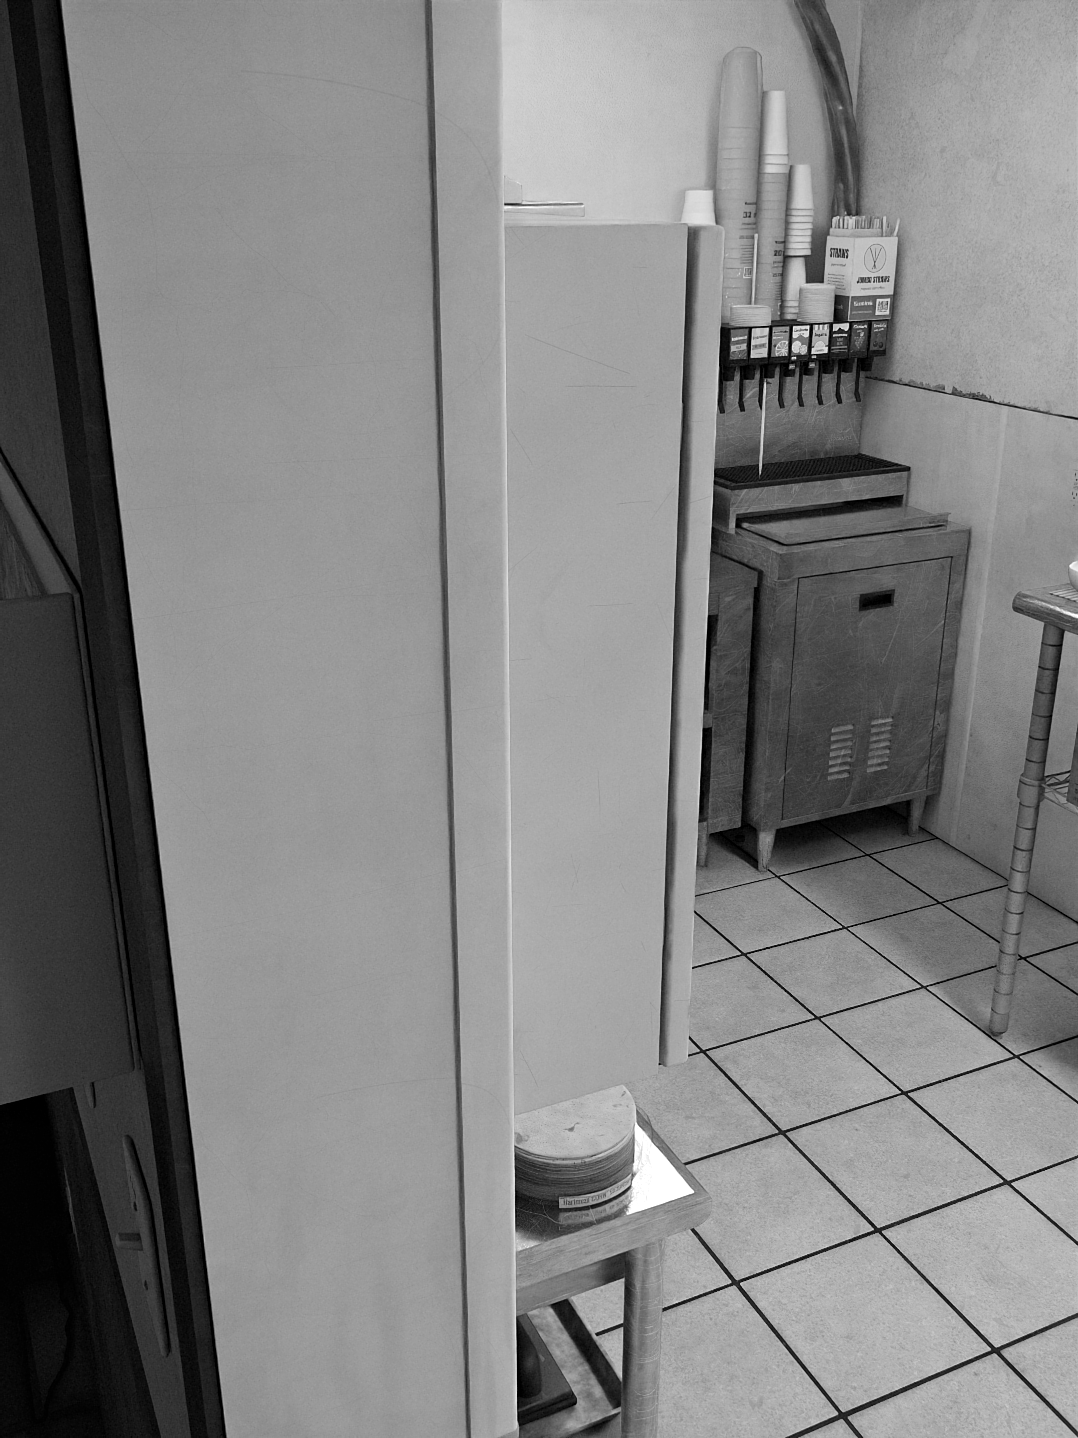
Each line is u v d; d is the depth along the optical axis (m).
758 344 3.693
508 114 3.493
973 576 3.761
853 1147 2.787
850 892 3.770
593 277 0.590
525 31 3.442
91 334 0.458
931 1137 2.814
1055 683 2.810
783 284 3.873
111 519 0.481
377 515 0.518
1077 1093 2.947
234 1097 0.577
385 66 0.466
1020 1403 2.207
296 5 0.448
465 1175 0.641
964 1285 2.441
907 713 3.862
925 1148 2.783
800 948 3.499
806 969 3.407
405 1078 0.611
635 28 3.557
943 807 4.028
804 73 3.797
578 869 0.692
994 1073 3.013
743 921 3.626
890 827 4.141
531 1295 1.436
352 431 0.503
